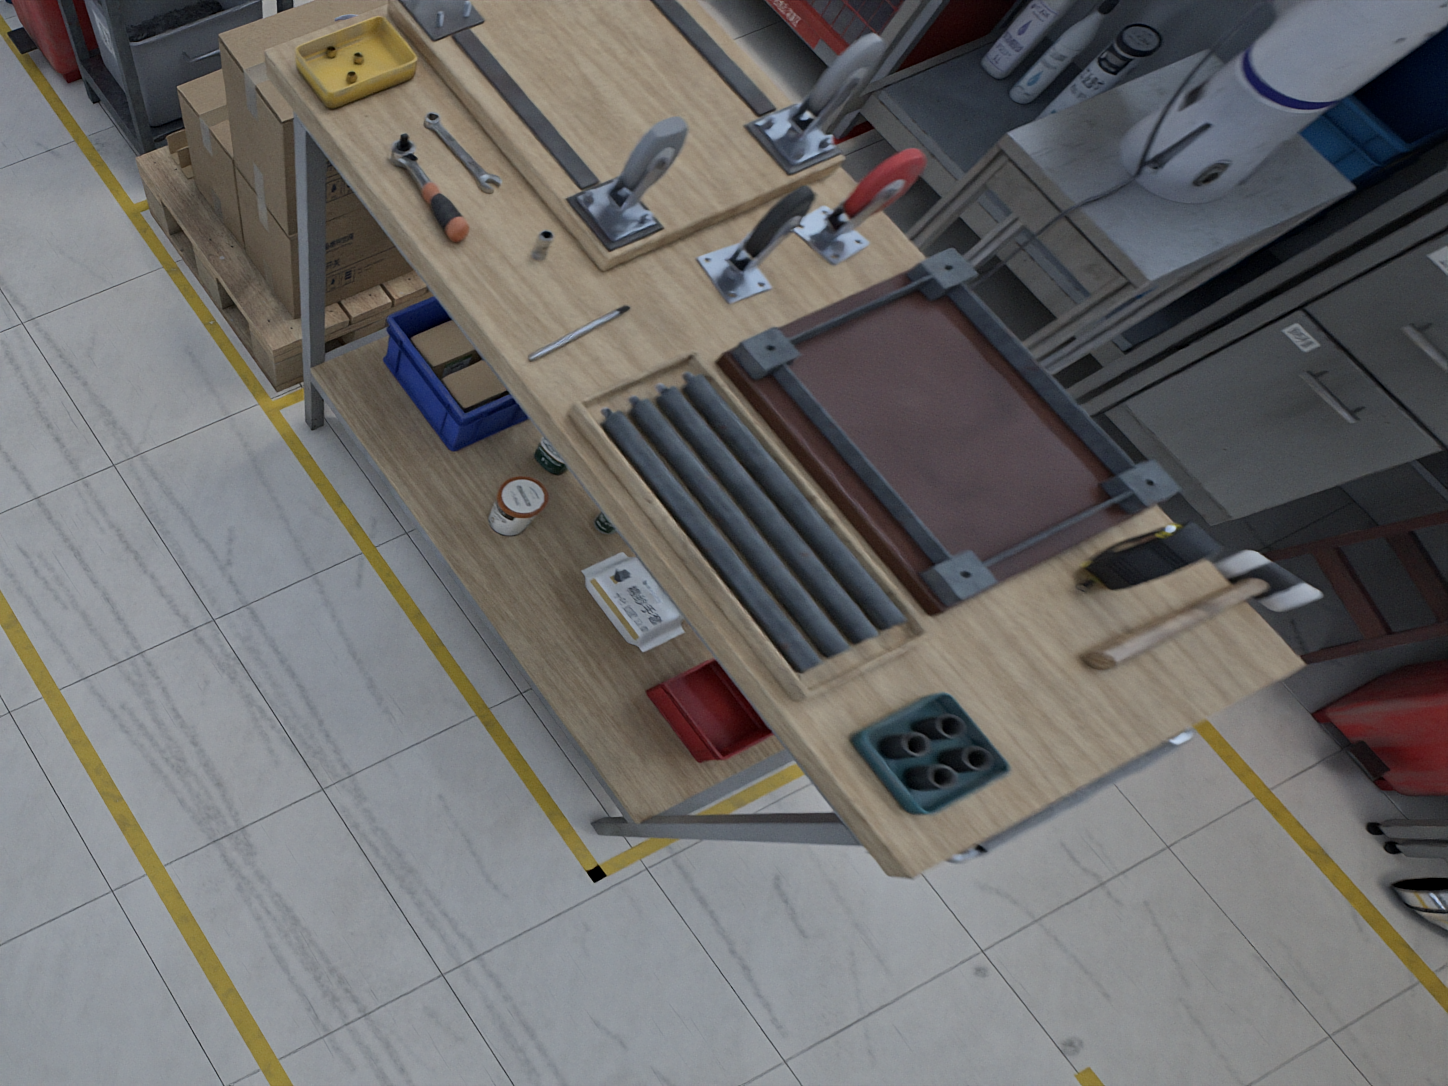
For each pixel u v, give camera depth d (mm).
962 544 697
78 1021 1335
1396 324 1066
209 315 1630
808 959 1369
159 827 1406
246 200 1335
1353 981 1371
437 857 1400
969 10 1526
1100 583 710
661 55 807
